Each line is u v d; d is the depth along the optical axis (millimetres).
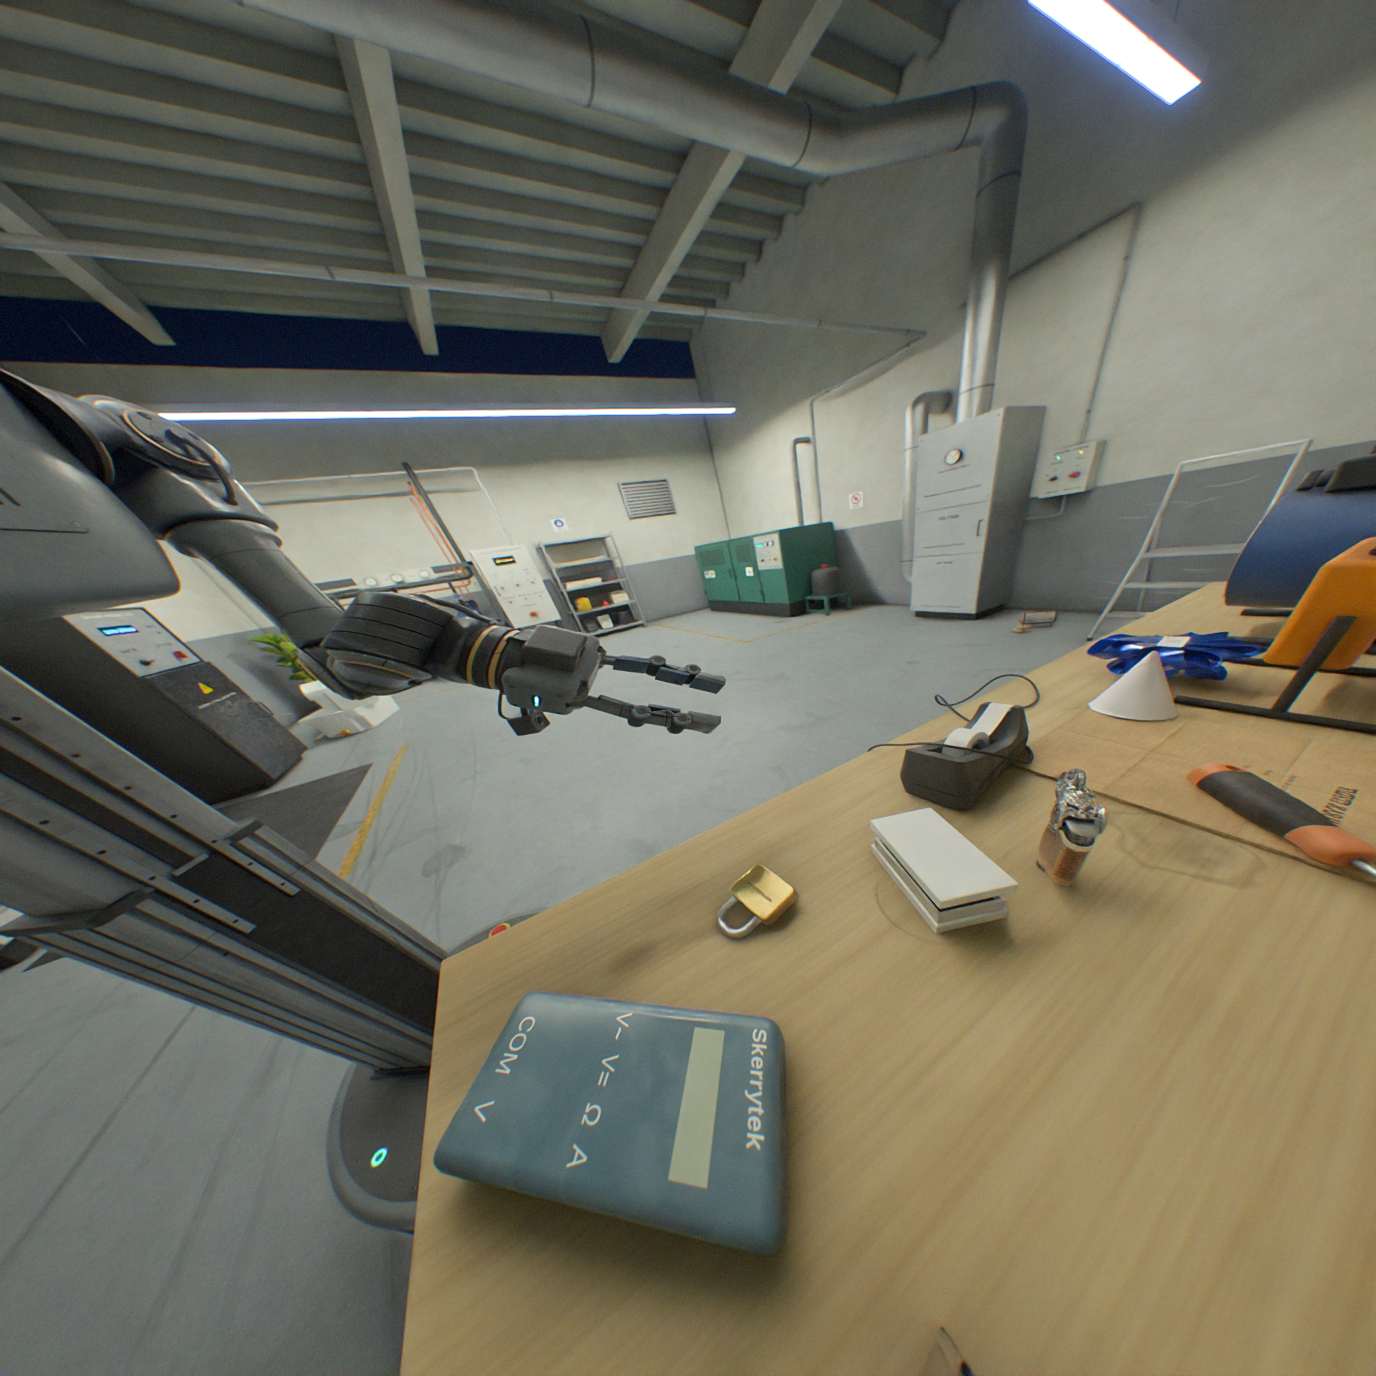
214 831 479
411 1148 577
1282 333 1976
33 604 281
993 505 2919
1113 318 2371
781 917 277
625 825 1540
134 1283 632
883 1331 130
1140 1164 153
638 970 258
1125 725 421
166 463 381
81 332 3178
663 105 1771
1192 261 2076
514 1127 173
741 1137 158
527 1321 142
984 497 2905
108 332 3234
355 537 4438
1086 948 227
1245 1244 134
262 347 3629
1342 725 363
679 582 6561
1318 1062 171
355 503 4330
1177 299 2167
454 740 2740
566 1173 157
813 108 1998
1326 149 1701
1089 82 2064
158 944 413
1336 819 275
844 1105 182
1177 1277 130
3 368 3082
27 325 3061
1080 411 2669
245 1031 999
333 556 4413
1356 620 337
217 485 415
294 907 533
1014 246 2547
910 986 223
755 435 5110
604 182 2945
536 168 2757
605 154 2700
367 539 4493
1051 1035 193
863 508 4362
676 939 274
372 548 4544
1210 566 2540
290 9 1303
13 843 351
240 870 489
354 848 1690
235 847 490
